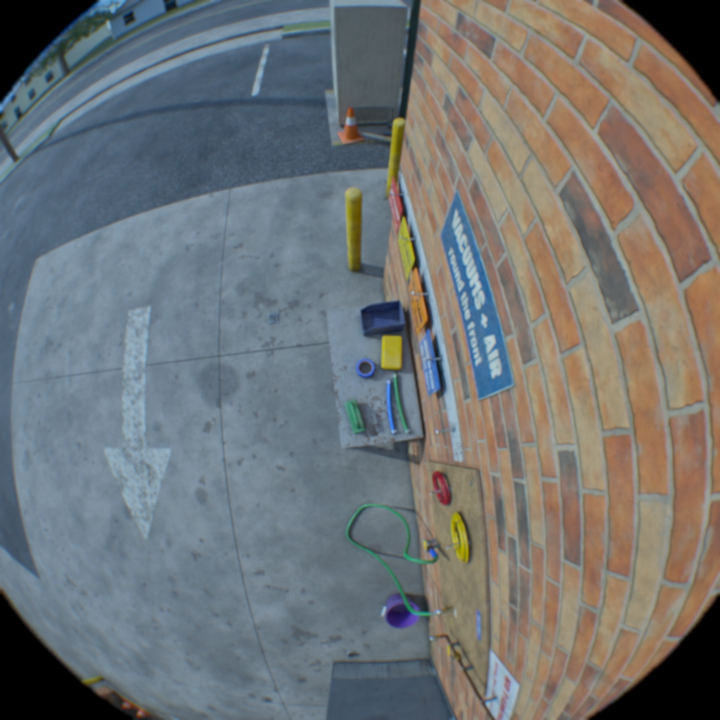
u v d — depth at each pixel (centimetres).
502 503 81.8
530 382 65.7
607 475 39.7
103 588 197.8
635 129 23.2
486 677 73.2
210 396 263.1
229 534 230.0
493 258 76.2
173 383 265.6
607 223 35.5
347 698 137.7
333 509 239.1
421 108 102.9
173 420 256.2
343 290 291.2
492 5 35.8
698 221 18.7
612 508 37.2
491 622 81.7
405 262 161.0
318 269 297.2
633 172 27.0
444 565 144.6
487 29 43.3
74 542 210.3
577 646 33.7
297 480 245.3
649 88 16.2
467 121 70.9
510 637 65.2
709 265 18.7
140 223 318.5
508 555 75.6
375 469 248.7
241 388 265.6
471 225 85.5
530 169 51.3
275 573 221.5
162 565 216.2
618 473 37.0
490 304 81.6
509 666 59.9
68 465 236.4
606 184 33.2
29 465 229.7
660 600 18.4
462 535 104.6
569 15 19.7
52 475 230.7
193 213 319.3
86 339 276.6
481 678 75.5
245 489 241.9
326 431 256.9
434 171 106.5
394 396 185.2
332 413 261.0
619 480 36.5
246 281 293.7
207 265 299.2
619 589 29.6
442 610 126.3
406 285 188.5
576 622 37.8
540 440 62.2
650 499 28.8
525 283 63.1
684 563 17.3
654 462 29.3
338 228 310.6
